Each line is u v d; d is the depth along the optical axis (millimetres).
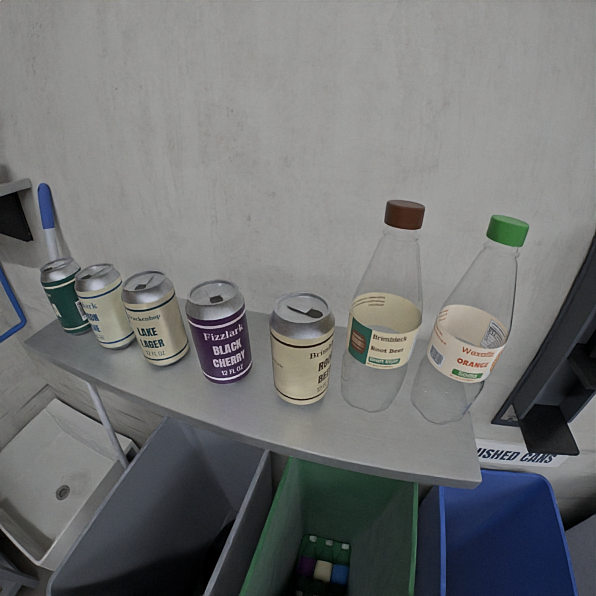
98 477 1039
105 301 329
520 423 380
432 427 281
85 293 311
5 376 923
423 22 215
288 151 327
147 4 254
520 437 473
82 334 396
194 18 258
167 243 451
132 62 301
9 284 740
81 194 447
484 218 304
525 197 276
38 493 901
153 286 295
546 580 345
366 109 279
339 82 271
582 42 171
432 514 507
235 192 373
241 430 278
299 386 281
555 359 325
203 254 443
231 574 464
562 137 230
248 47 269
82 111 357
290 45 259
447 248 336
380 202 331
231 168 356
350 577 768
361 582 619
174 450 673
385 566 492
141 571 514
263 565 431
